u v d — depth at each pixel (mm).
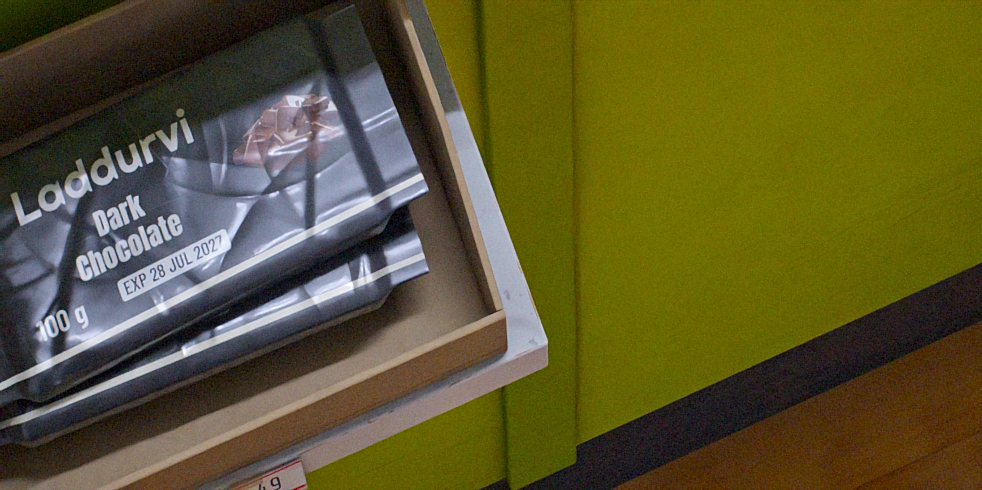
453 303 924
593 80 1148
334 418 907
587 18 1104
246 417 911
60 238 898
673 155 1235
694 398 1504
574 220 1246
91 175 906
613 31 1122
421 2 974
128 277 892
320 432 911
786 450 1568
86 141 911
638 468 1554
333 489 1376
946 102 1311
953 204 1415
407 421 925
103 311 888
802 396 1570
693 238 1315
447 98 959
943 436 1568
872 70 1250
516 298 929
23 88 932
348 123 910
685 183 1263
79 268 893
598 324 1350
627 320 1360
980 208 1434
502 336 910
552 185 1190
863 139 1306
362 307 903
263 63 918
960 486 1556
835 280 1431
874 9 1203
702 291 1370
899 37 1235
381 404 913
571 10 1077
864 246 1410
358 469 1369
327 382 915
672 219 1289
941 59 1271
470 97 1116
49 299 890
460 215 917
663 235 1299
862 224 1387
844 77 1244
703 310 1390
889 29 1224
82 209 901
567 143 1165
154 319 887
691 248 1324
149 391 894
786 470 1563
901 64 1258
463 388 923
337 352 919
